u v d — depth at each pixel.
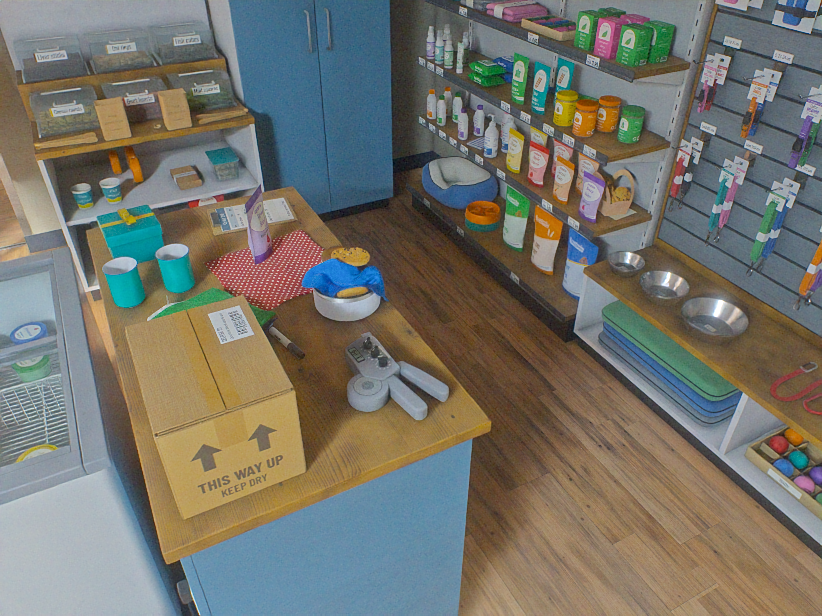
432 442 1.243
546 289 2.958
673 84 2.439
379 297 1.578
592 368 2.762
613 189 2.695
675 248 2.674
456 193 3.493
